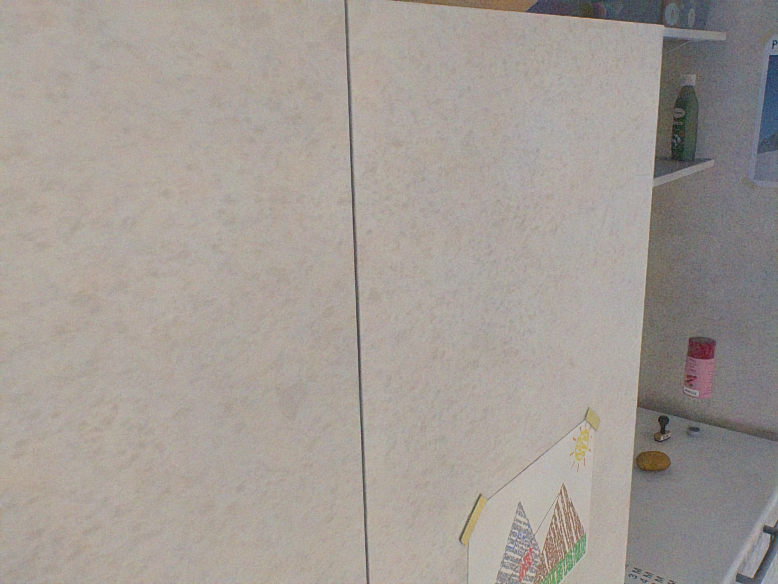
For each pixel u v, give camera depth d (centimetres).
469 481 74.3
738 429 226.9
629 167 93.7
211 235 45.0
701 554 161.4
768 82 200.4
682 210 222.2
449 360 67.9
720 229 216.8
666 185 223.5
